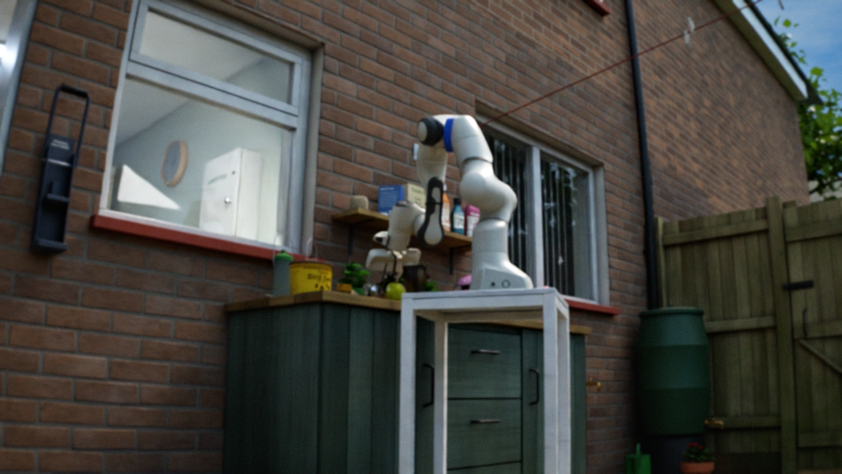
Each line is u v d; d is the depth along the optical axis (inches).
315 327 82.64
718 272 186.06
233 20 109.26
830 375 157.01
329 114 116.95
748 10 317.47
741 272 181.42
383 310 90.75
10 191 76.61
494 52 156.34
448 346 97.39
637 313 188.37
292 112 115.44
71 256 81.52
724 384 178.76
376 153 123.91
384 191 119.47
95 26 87.68
